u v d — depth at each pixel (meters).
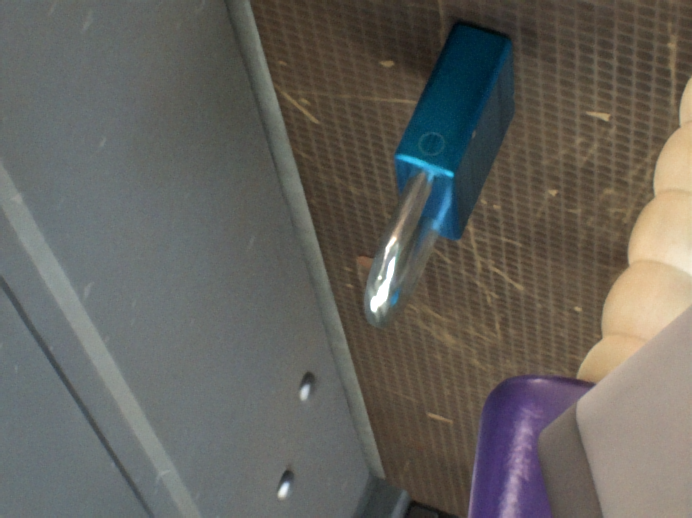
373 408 0.824
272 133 0.625
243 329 0.657
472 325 0.697
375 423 0.841
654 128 0.521
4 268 0.476
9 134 0.449
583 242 0.600
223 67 0.563
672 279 0.360
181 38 0.527
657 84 0.501
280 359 0.708
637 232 0.367
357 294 0.715
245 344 0.664
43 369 0.509
